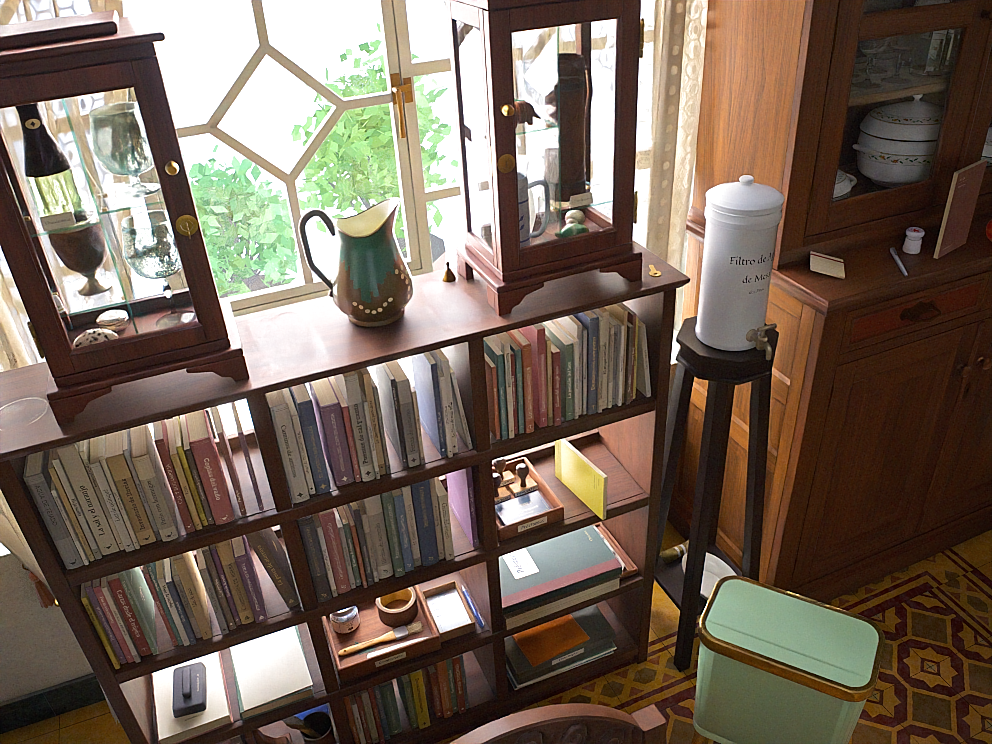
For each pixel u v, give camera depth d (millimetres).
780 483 1994
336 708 1764
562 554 1950
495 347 1510
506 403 1552
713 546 2212
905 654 2105
